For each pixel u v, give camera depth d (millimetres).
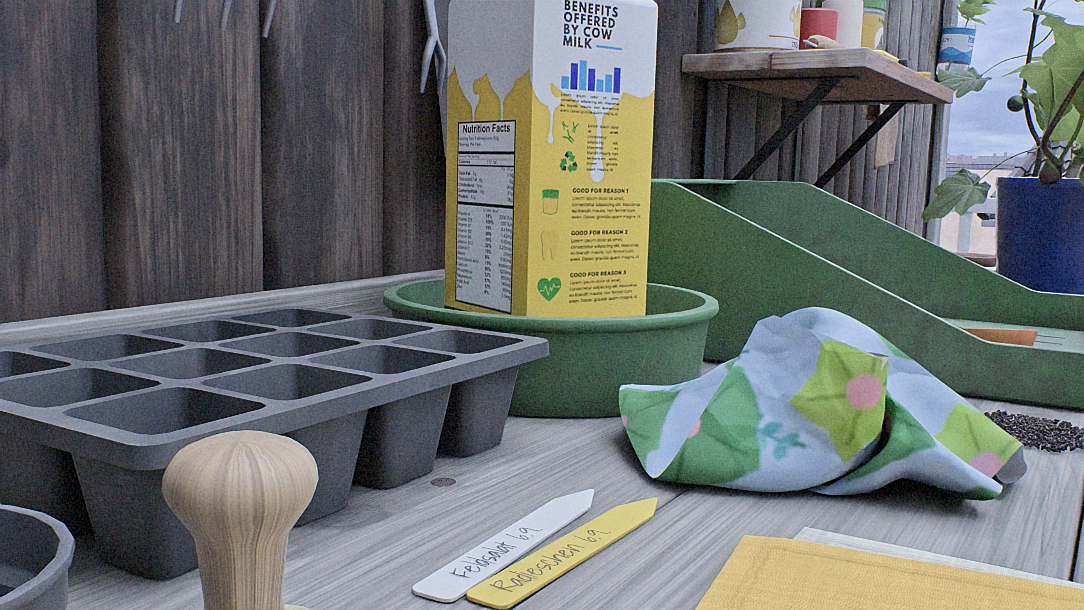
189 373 424
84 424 301
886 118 1393
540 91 523
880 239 929
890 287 928
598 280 563
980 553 349
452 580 310
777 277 652
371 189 665
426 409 408
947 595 300
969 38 2303
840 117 1687
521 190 533
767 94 1341
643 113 567
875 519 381
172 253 530
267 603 233
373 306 642
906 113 2141
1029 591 305
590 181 550
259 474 221
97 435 290
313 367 395
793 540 342
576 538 348
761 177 1354
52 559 191
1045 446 483
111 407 332
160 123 517
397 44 682
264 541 228
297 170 606
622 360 521
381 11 660
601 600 303
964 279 893
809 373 405
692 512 383
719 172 1210
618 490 408
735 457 402
